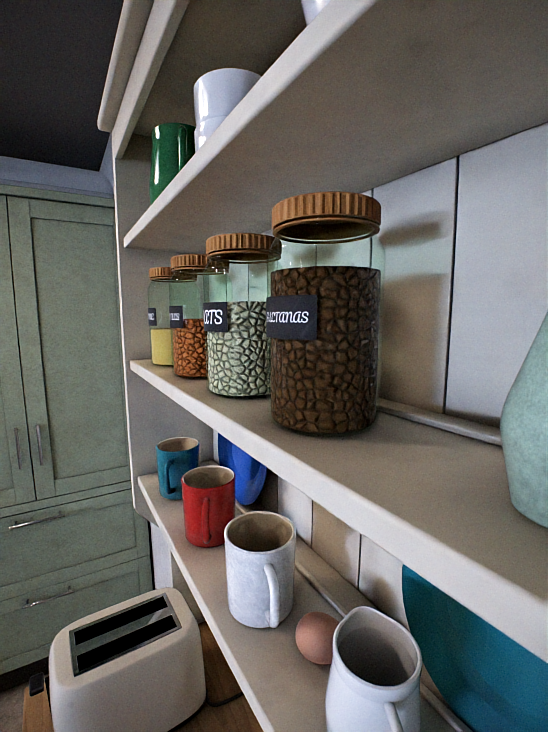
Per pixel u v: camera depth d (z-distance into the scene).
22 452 1.386
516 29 0.153
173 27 0.348
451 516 0.153
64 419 1.460
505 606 0.114
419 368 0.336
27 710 0.653
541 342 0.142
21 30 0.865
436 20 0.150
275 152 0.282
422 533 0.142
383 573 0.394
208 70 0.491
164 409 0.760
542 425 0.133
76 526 1.530
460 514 0.155
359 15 0.149
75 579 1.545
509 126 0.237
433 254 0.314
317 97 0.209
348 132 0.250
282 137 0.258
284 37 0.431
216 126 0.350
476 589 0.122
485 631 0.280
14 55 0.952
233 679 0.728
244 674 0.325
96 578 1.592
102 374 1.517
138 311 0.708
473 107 0.216
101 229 1.448
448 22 0.151
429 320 0.323
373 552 0.405
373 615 0.291
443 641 0.304
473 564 0.124
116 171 0.656
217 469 0.571
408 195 0.330
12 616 1.433
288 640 0.362
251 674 0.325
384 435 0.259
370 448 0.234
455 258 0.297
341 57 0.175
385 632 0.285
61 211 1.359
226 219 0.483
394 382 0.363
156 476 0.744
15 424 1.363
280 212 0.251
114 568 1.631
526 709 0.250
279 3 0.380
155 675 0.591
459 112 0.222
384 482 0.186
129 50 0.448
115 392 1.553
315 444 0.242
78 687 0.531
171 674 0.608
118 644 0.620
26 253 1.317
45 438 1.423
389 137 0.257
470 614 0.292
